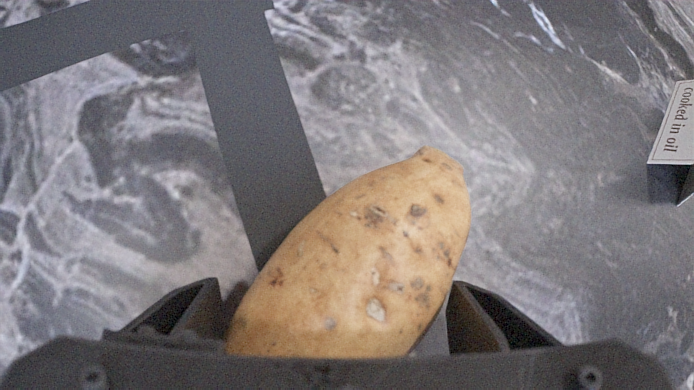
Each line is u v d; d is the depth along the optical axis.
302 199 0.166
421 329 0.124
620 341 0.066
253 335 0.116
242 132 0.166
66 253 0.144
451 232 0.131
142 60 0.162
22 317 0.135
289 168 0.167
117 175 0.153
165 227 0.154
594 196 0.198
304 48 0.178
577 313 0.184
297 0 0.182
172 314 0.118
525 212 0.187
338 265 0.118
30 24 0.153
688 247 0.210
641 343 0.191
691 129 0.199
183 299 0.120
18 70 0.149
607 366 0.062
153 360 0.061
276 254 0.134
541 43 0.208
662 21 0.244
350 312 0.113
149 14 0.166
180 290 0.118
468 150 0.186
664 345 0.195
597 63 0.216
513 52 0.202
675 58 0.240
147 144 0.158
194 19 0.170
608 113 0.210
